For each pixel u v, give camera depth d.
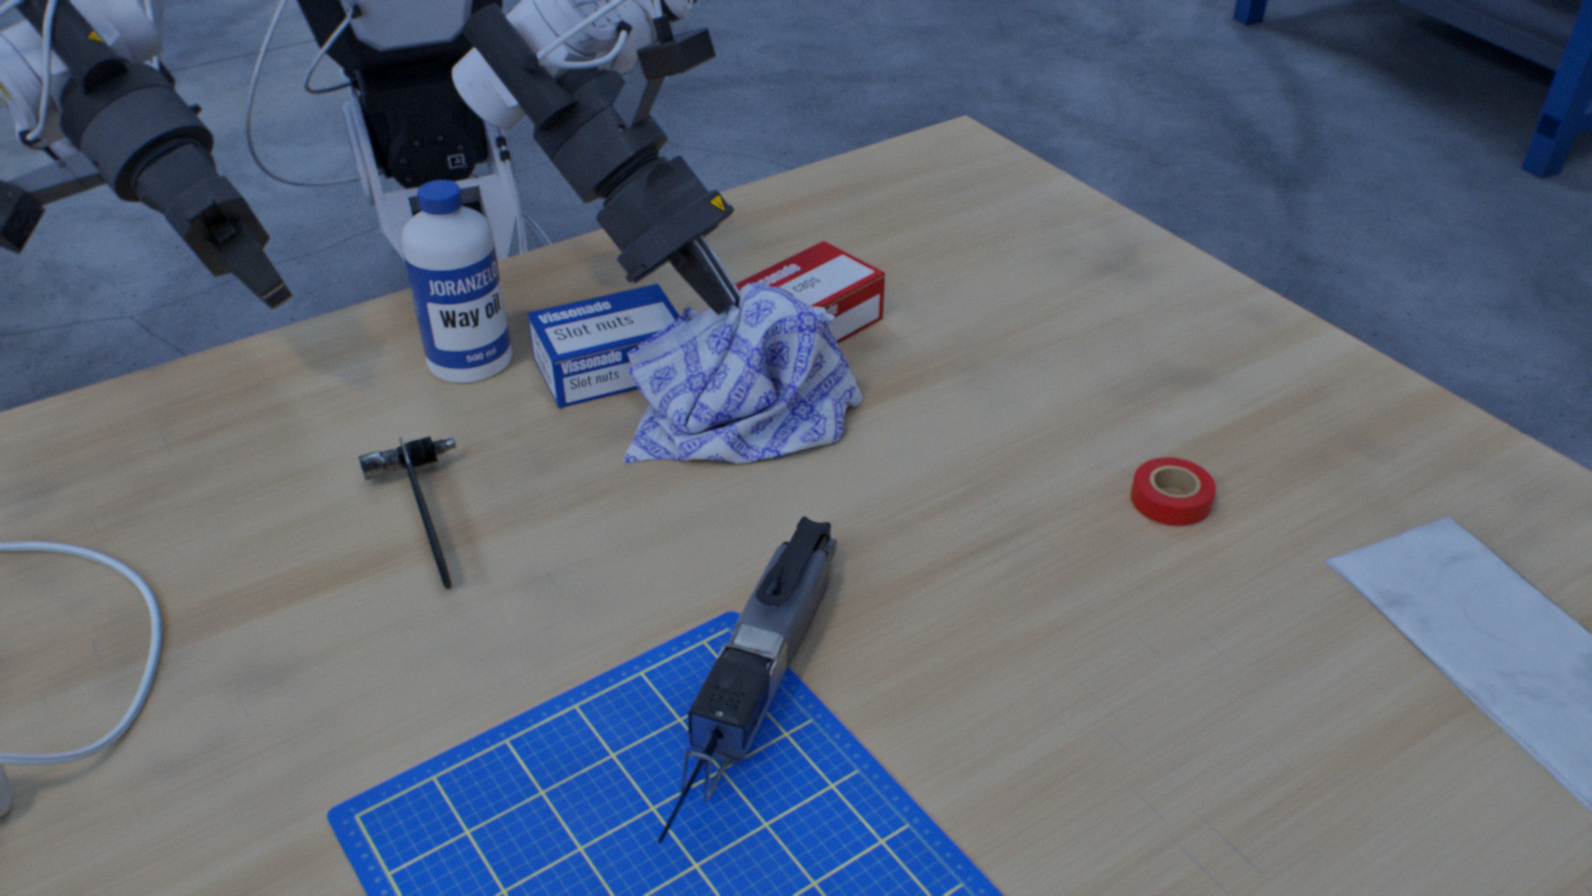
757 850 0.826
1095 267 1.346
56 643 0.964
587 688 0.925
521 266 1.352
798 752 0.883
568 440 1.138
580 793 0.859
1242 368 1.214
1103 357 1.228
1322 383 1.196
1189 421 1.155
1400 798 0.858
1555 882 0.813
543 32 1.086
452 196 1.114
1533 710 0.908
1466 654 0.946
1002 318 1.277
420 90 1.571
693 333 1.165
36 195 1.084
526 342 1.250
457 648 0.958
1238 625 0.972
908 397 1.183
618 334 1.170
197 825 0.846
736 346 1.105
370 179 1.604
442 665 0.946
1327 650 0.954
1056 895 0.805
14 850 0.834
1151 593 0.997
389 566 1.022
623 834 0.835
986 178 1.490
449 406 1.175
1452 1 3.587
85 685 0.934
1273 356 1.228
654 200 1.107
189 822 0.848
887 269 1.345
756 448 1.116
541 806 0.851
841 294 1.218
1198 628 0.970
